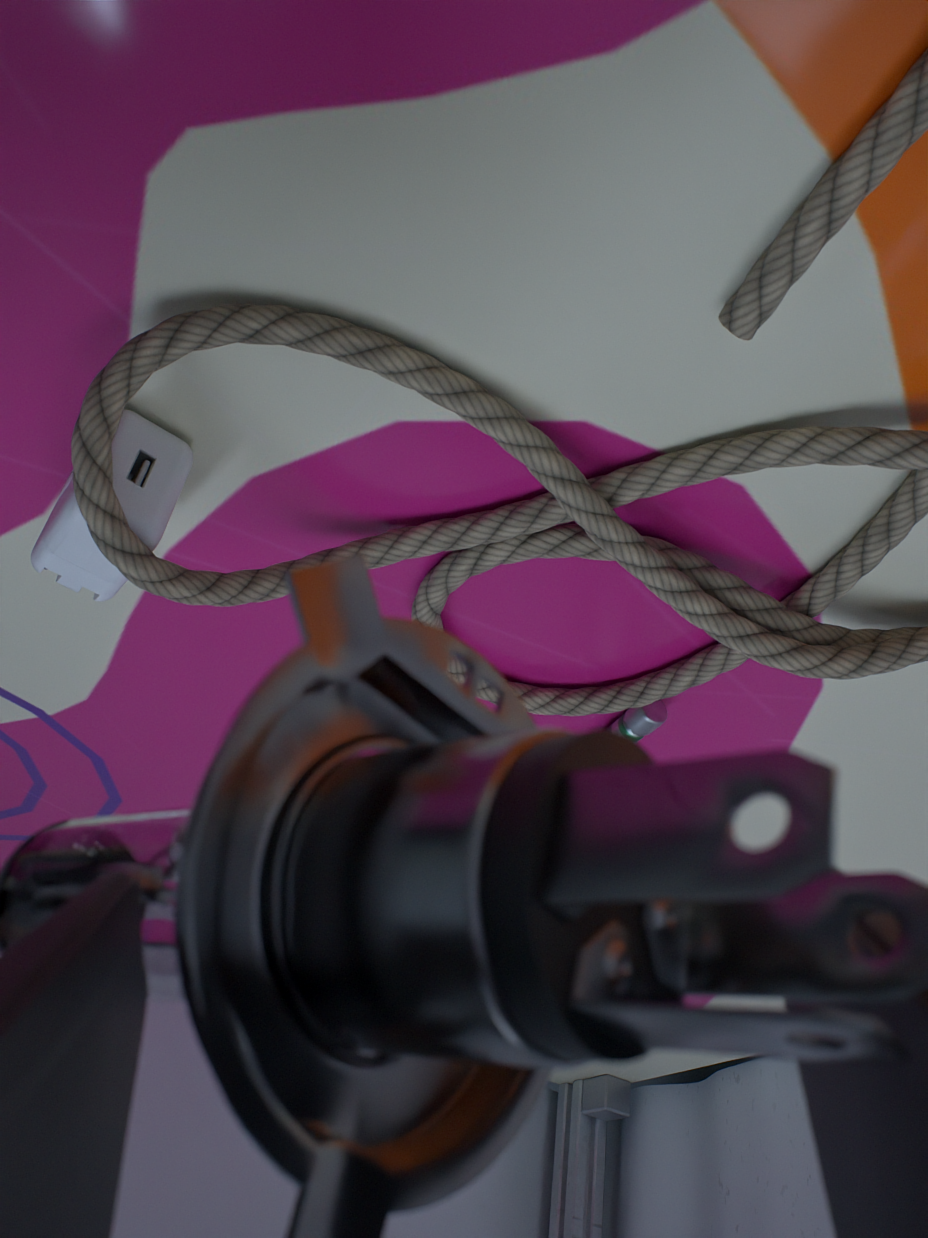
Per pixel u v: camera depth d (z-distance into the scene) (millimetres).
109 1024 79
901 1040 66
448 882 64
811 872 52
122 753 518
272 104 253
